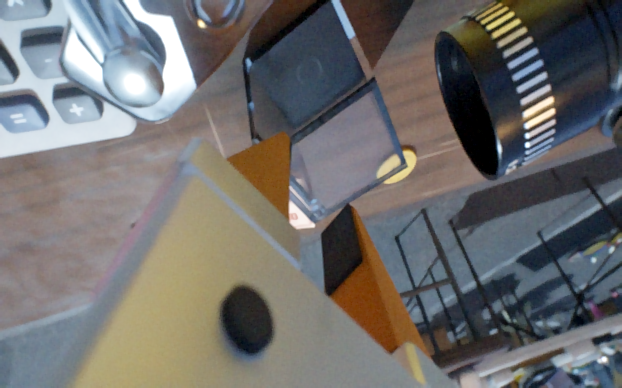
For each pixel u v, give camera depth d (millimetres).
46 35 128
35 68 132
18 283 256
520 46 105
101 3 65
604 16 101
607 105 111
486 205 2149
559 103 106
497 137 110
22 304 276
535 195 2224
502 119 108
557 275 3885
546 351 1711
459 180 306
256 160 85
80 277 269
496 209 2228
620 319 1740
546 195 2266
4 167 182
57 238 231
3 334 302
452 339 5072
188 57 78
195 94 178
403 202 310
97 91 79
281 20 162
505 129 109
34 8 118
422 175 286
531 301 4540
